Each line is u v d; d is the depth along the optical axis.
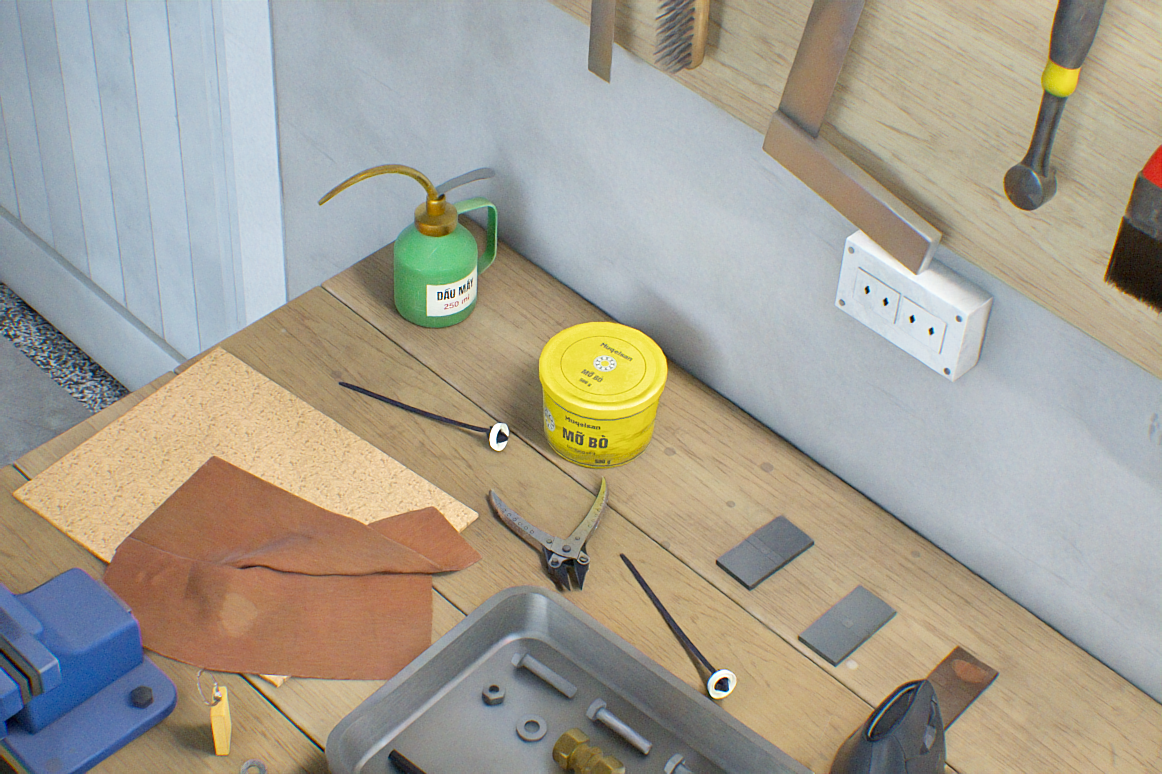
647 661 1.743
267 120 2.385
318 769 1.705
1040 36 1.517
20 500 1.891
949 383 1.789
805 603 1.845
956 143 1.625
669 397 2.015
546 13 1.942
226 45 2.372
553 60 1.968
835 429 1.927
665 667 1.790
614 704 1.759
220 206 2.571
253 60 2.345
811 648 1.808
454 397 2.003
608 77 1.835
